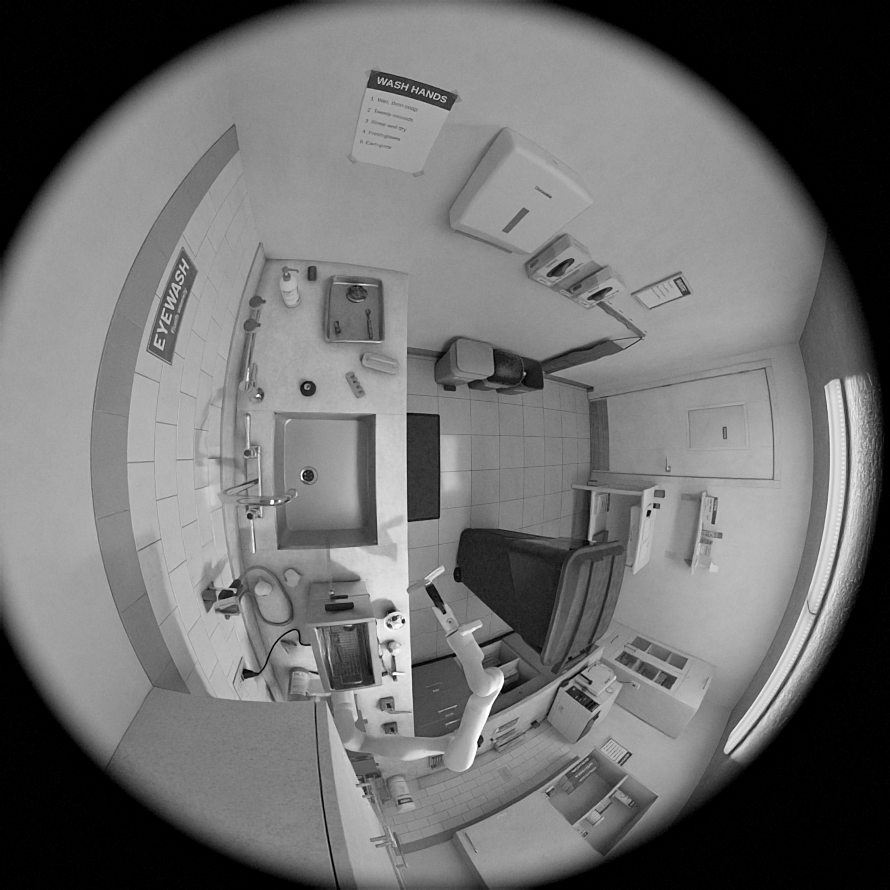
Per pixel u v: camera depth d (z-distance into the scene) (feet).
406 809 1.627
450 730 3.284
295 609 2.378
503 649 6.362
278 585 2.307
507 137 0.926
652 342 4.170
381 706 2.534
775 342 2.010
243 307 2.063
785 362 1.941
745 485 3.206
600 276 2.484
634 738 2.304
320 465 3.317
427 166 1.393
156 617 0.709
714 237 1.096
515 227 1.743
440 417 6.394
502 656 6.337
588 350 4.977
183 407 1.294
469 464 6.651
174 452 1.196
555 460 7.917
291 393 2.513
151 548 0.844
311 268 2.468
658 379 5.920
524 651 5.780
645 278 2.336
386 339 2.925
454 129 1.001
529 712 3.830
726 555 3.420
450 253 2.646
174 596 0.941
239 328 2.076
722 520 3.763
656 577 5.467
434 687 4.698
